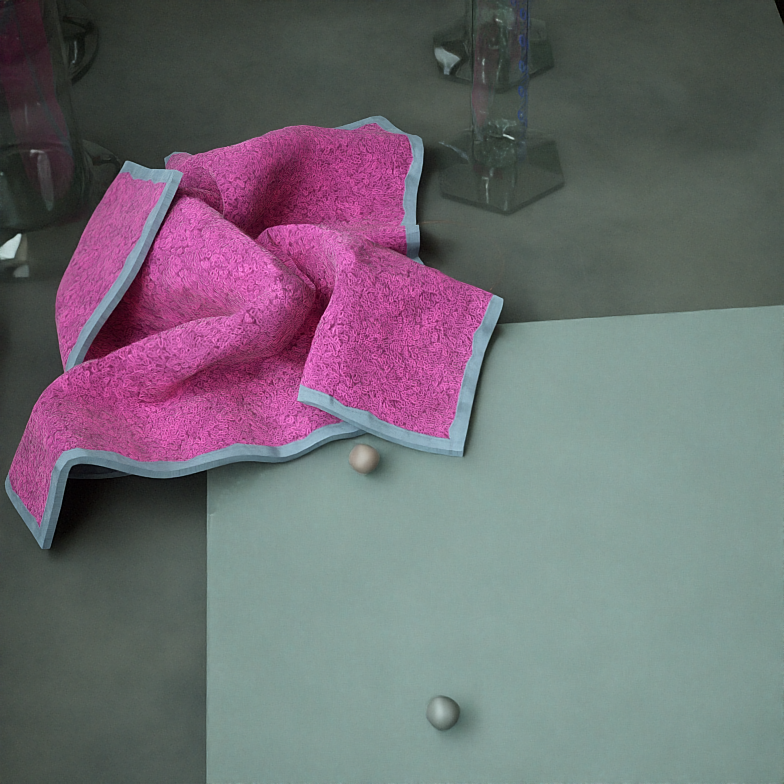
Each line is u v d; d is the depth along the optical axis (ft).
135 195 3.193
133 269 3.063
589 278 3.274
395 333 3.045
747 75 3.618
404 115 3.573
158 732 2.702
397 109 3.585
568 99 3.589
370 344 3.011
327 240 3.064
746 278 3.261
